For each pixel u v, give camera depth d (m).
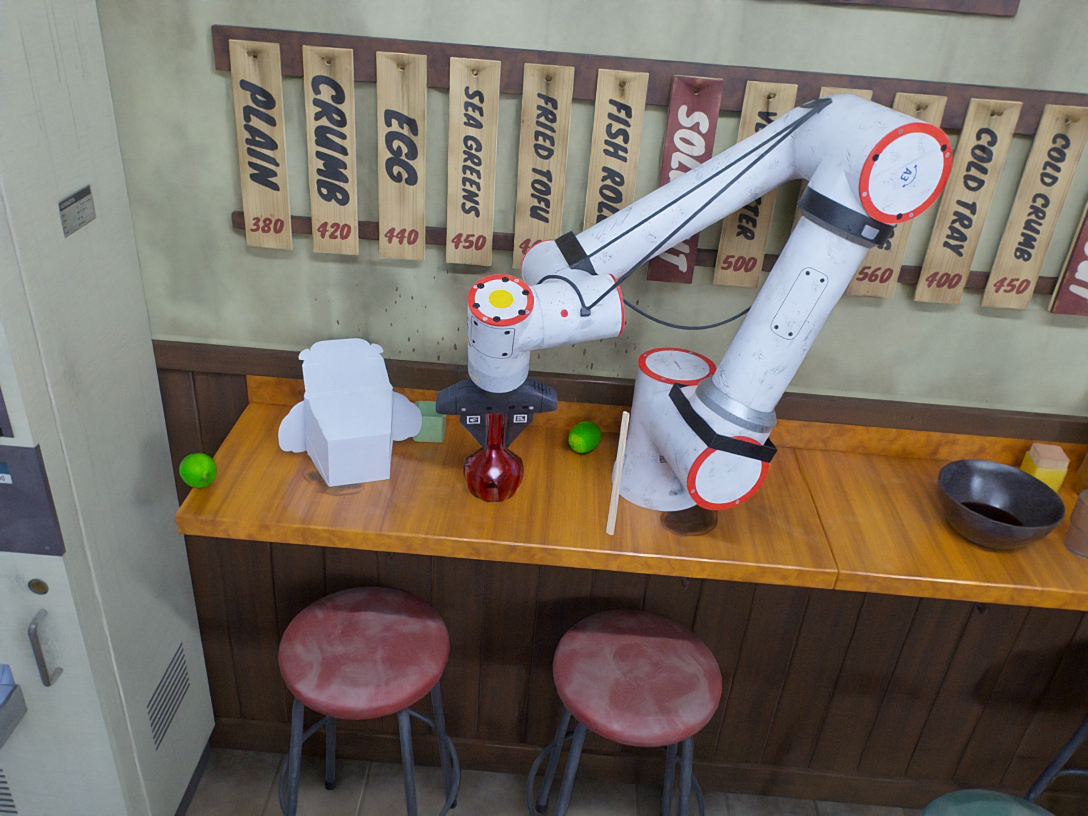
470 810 1.935
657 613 1.777
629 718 1.429
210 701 1.930
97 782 1.526
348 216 1.369
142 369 1.476
